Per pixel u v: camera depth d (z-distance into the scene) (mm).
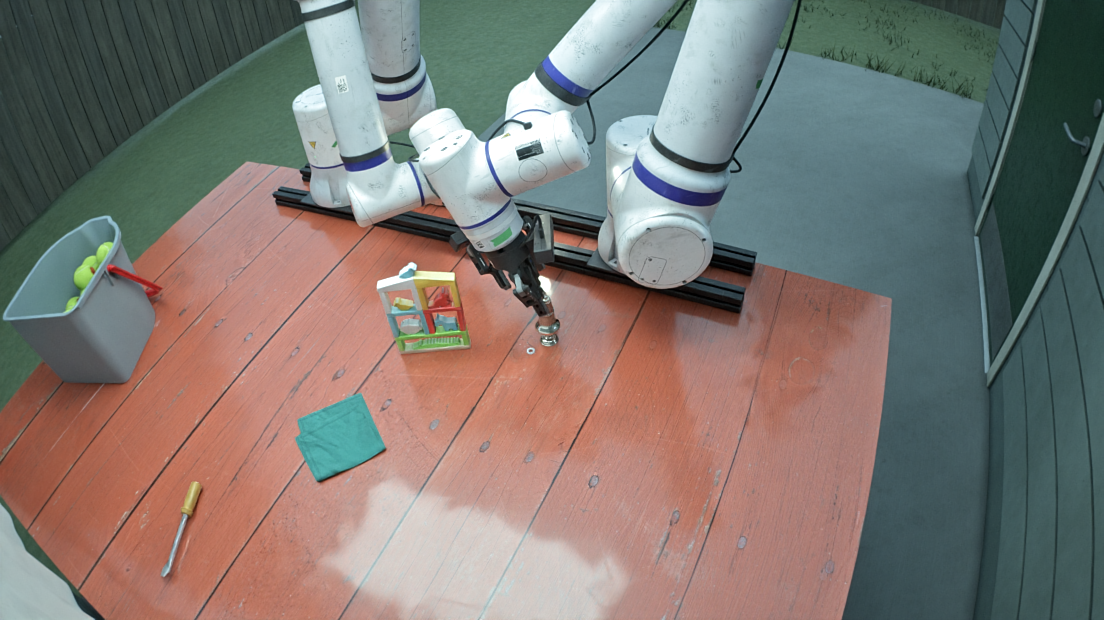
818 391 1130
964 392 1999
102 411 1198
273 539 984
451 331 1231
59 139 3453
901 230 2652
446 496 1038
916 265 2483
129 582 908
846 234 2647
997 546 1465
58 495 1035
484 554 960
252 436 1140
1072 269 1392
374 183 1210
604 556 946
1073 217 1425
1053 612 964
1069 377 1288
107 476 1074
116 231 1235
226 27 4563
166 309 1423
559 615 882
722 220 2752
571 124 951
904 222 2693
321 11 990
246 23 4748
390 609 897
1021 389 1635
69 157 3579
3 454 1108
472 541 977
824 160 3074
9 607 462
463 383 1206
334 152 1477
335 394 1204
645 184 998
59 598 738
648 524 979
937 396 2003
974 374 2049
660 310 1304
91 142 3730
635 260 1056
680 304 1312
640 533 969
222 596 904
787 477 1013
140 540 973
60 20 3061
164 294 1466
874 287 2405
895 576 1574
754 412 1112
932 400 1994
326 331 1327
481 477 1061
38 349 1154
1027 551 1231
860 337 1213
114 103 3810
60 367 1211
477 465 1078
